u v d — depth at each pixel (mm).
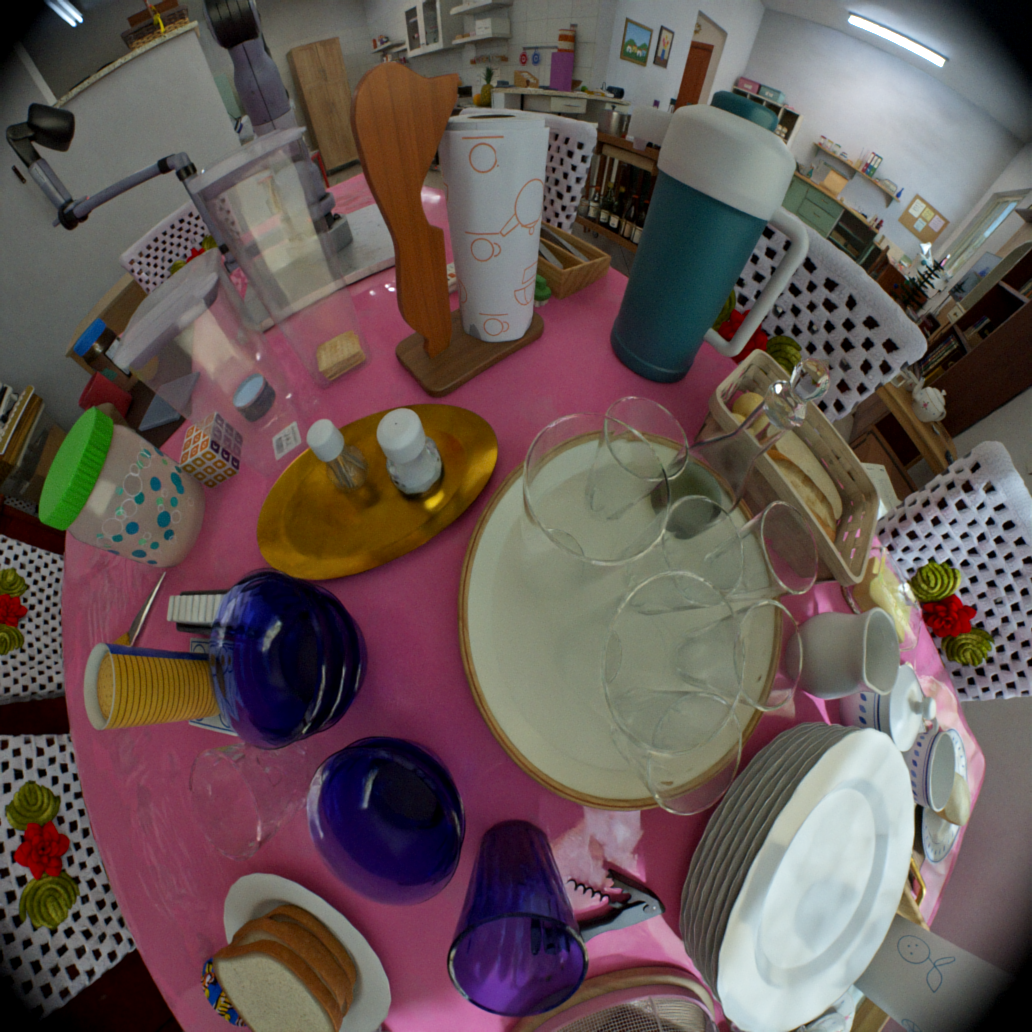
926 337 897
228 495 291
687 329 266
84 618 216
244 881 134
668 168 160
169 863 131
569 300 399
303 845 171
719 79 1724
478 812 194
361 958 122
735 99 94
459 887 167
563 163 401
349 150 3128
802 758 141
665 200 183
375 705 223
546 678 223
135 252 410
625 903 153
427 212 545
